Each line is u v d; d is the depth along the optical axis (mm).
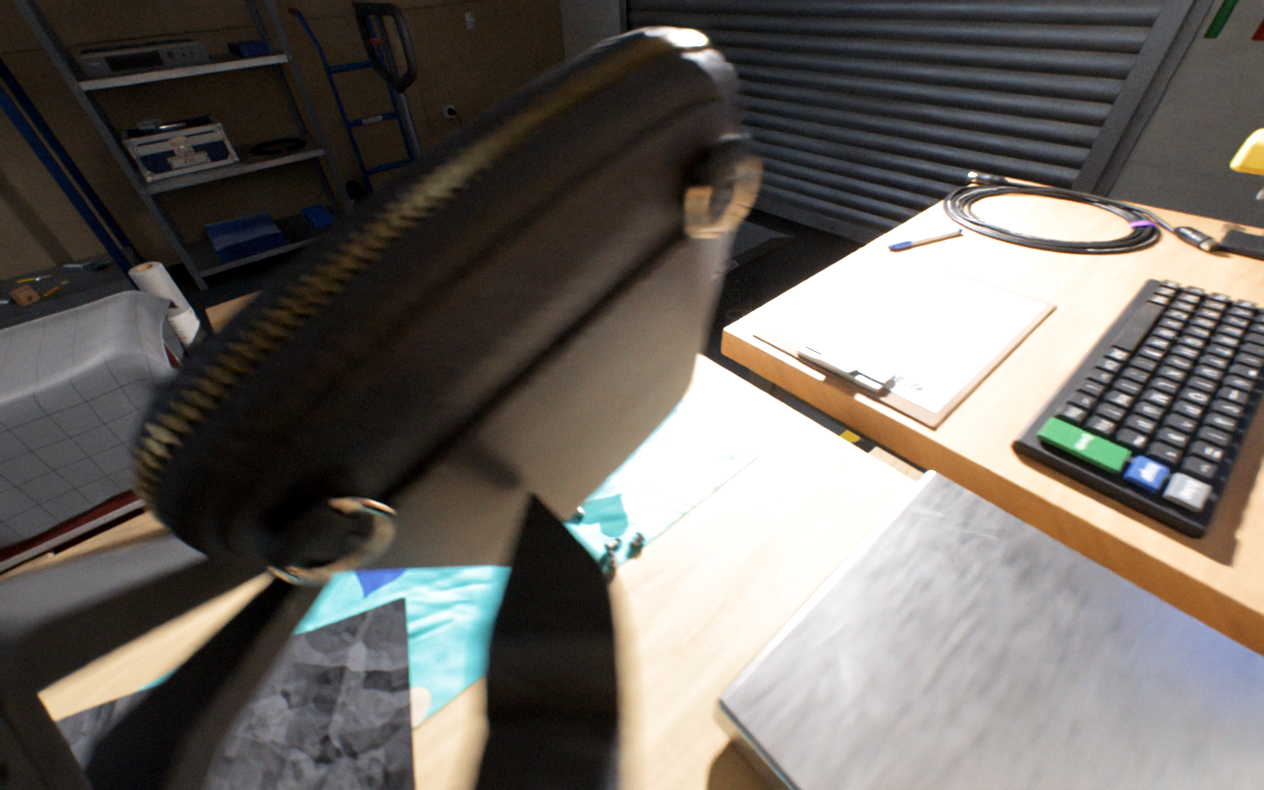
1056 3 1798
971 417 524
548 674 63
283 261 3033
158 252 3003
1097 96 1818
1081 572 368
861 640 341
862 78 2391
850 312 677
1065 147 1949
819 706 313
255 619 109
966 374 570
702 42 2955
